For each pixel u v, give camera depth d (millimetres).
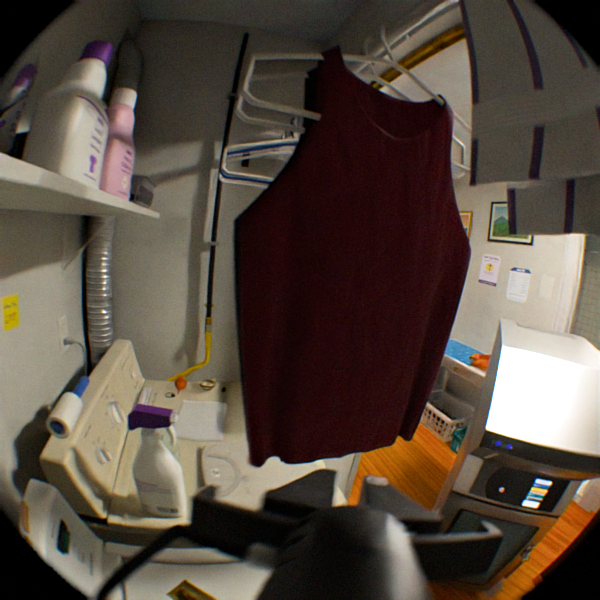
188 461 669
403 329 426
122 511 451
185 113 976
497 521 1171
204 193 1072
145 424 449
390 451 2089
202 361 1202
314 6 797
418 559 90
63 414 432
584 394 598
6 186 161
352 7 776
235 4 784
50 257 649
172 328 1135
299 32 988
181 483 489
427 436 2300
